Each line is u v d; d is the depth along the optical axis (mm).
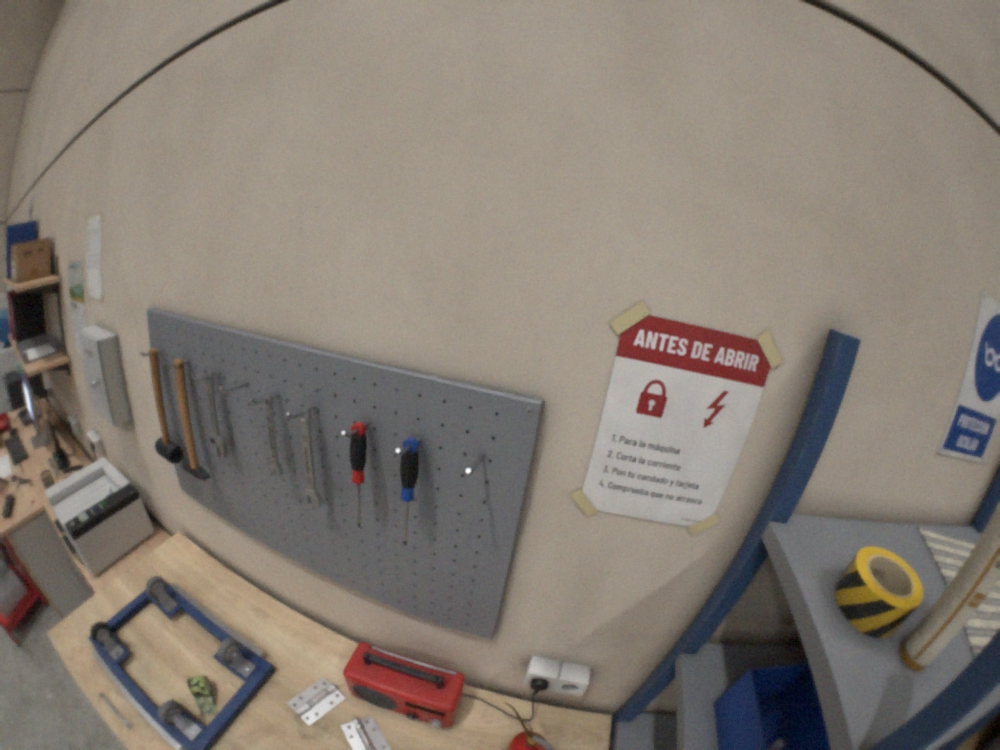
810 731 278
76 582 936
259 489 725
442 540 617
